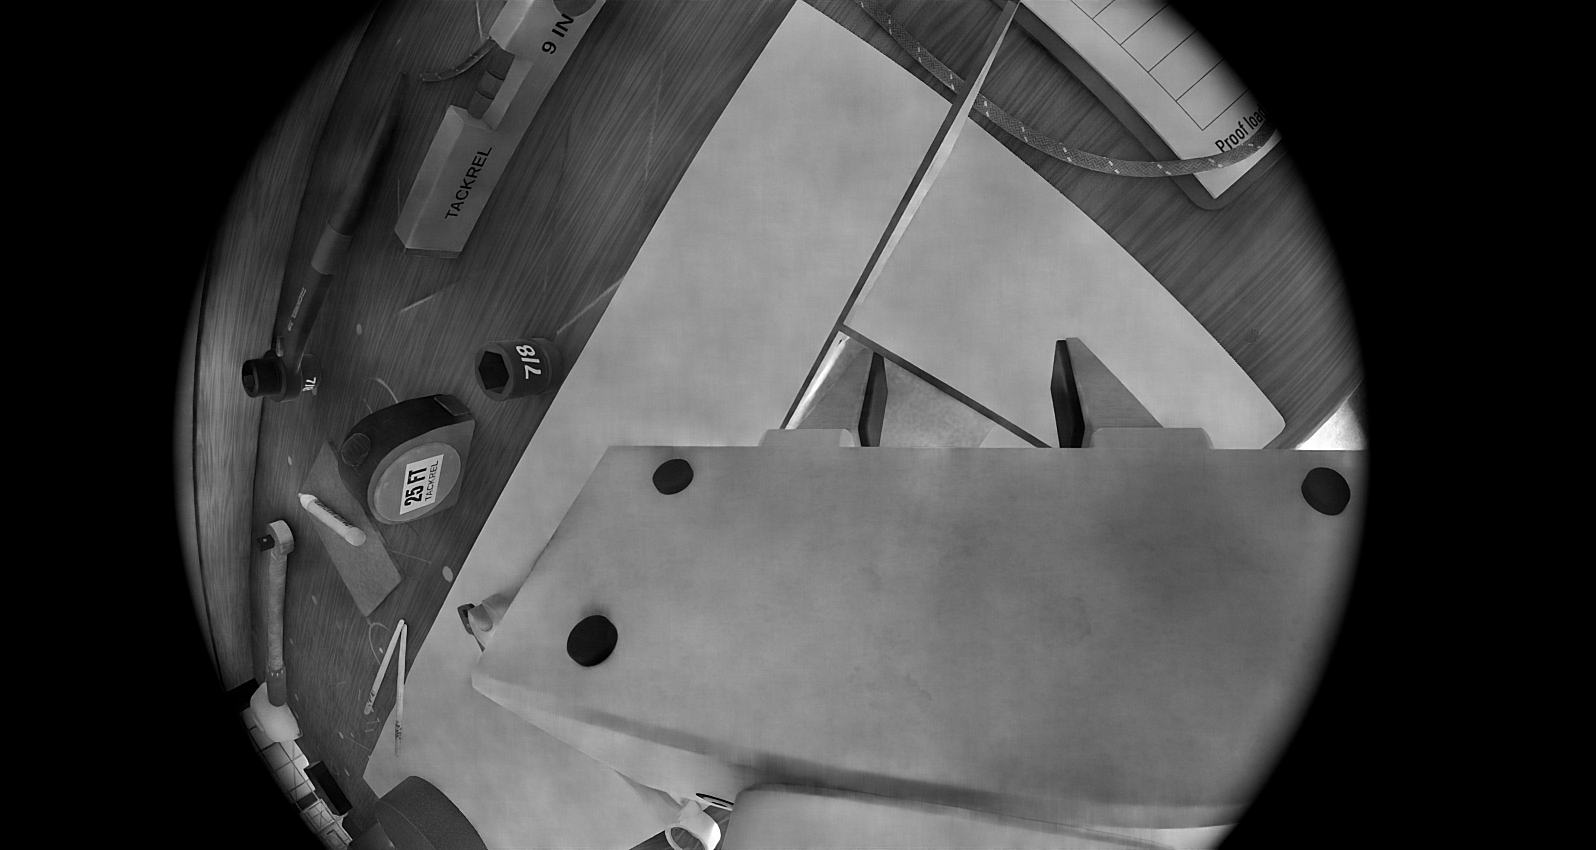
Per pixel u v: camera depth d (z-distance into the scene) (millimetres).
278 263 413
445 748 503
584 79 260
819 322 242
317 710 674
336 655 572
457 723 475
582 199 278
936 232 213
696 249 257
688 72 238
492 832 516
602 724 55
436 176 265
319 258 352
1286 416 177
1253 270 171
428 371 364
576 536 75
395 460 307
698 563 66
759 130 231
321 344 421
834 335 114
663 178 256
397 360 377
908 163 210
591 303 292
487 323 328
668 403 286
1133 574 50
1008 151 195
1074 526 56
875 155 215
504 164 291
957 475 65
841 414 104
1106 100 175
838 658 53
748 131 233
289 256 419
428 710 495
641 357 285
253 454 536
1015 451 65
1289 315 168
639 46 244
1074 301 199
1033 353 209
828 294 237
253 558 636
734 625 58
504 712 432
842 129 217
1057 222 194
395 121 321
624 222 271
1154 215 181
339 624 542
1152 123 169
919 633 52
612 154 264
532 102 268
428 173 267
